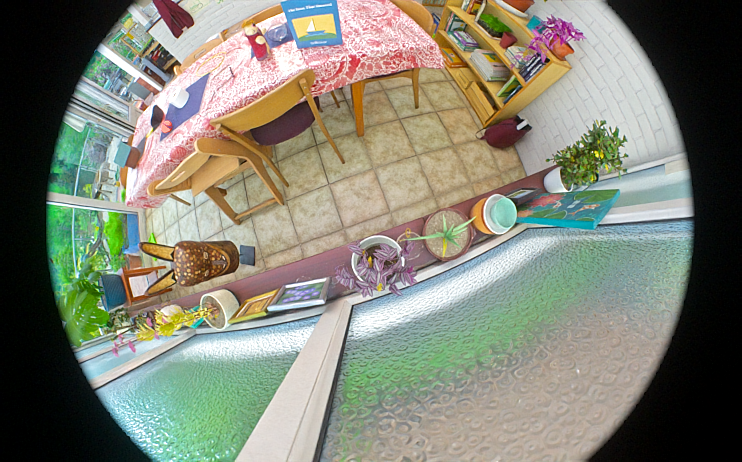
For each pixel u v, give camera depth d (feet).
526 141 3.696
